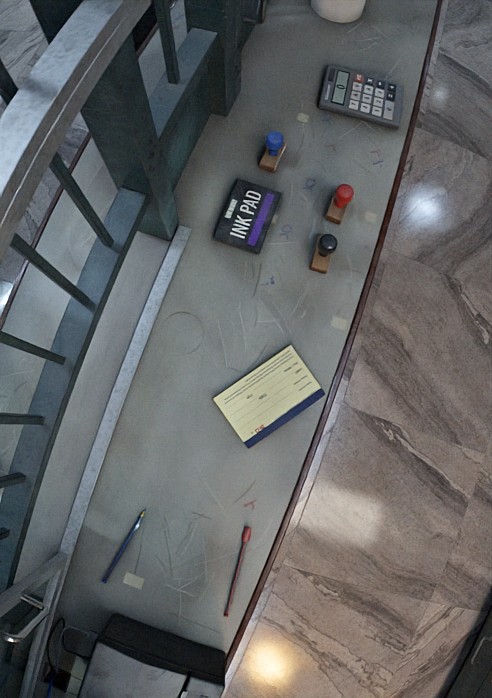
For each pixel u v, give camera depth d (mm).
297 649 1637
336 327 788
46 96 258
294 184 821
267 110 841
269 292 793
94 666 582
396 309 1822
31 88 259
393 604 1667
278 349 781
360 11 858
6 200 256
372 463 1743
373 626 1654
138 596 722
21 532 566
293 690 1609
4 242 272
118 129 474
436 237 1867
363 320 1814
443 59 2006
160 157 586
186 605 722
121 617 698
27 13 2014
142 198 627
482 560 1694
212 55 632
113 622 668
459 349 1807
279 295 793
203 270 796
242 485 751
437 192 1895
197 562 733
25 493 572
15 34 1991
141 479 749
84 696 573
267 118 838
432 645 1641
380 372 1789
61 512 738
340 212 795
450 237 1869
